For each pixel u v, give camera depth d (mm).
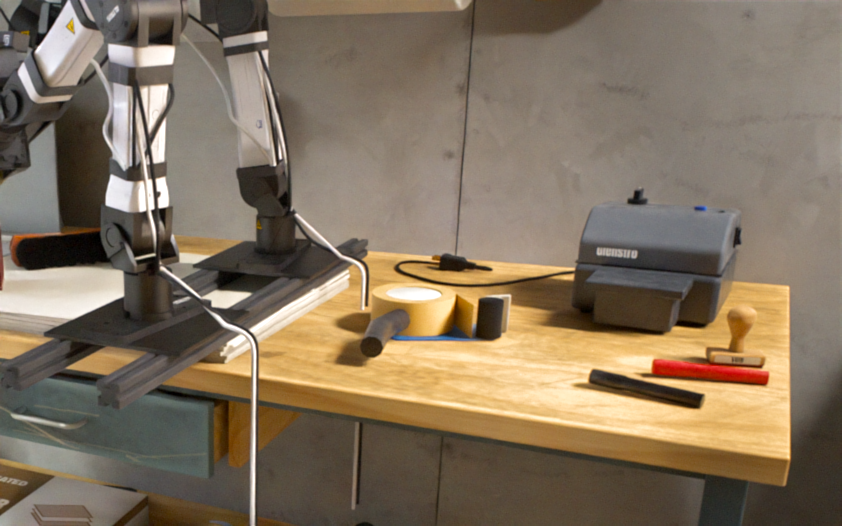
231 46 1546
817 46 1534
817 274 1620
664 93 1653
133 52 1193
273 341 1460
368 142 1921
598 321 1461
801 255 1624
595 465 1886
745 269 1669
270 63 1972
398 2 1578
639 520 1875
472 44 1777
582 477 1905
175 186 2157
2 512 2157
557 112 1741
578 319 1508
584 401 1201
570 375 1286
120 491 2232
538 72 1738
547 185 1784
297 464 2208
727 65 1598
